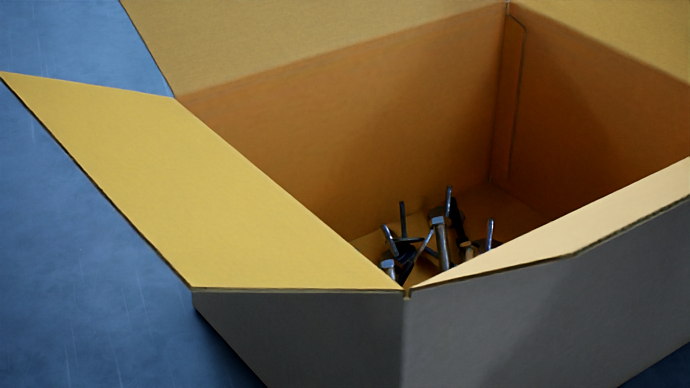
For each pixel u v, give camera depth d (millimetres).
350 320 624
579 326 699
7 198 1017
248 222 564
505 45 949
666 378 802
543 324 667
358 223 950
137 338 838
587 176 918
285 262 530
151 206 533
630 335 758
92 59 1298
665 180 582
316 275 529
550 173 960
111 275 911
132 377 798
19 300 878
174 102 740
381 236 963
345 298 620
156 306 874
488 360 645
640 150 852
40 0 1473
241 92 789
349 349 639
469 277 510
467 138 988
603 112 874
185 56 775
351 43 836
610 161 887
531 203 999
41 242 953
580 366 731
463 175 1012
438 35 893
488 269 494
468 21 908
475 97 965
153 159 603
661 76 805
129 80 1247
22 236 961
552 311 666
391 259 846
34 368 805
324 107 851
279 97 816
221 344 834
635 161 861
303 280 516
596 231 471
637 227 682
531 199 997
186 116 717
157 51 769
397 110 908
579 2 889
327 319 652
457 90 944
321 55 821
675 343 820
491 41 940
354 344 631
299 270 527
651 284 738
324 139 869
